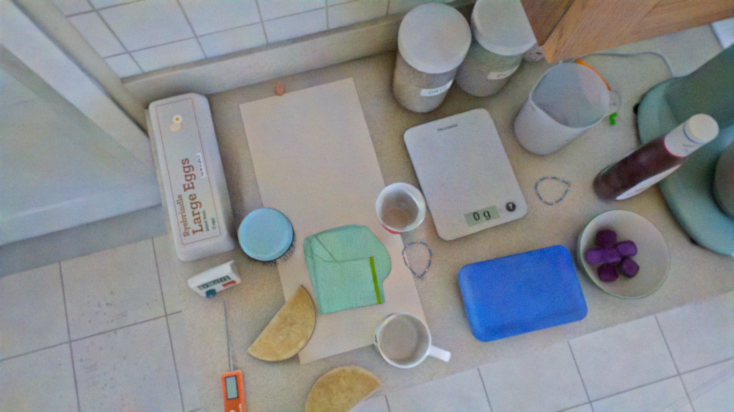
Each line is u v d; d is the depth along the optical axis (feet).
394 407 5.525
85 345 5.633
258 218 2.655
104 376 5.556
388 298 2.854
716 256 2.949
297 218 2.961
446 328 2.822
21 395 5.493
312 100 3.150
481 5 2.666
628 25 1.451
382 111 3.143
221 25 2.610
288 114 3.124
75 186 4.875
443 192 2.957
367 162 3.054
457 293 2.871
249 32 2.729
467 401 5.553
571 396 5.583
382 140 3.095
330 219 2.963
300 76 3.193
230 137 3.083
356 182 3.022
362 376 2.658
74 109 3.603
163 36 2.568
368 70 3.212
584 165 3.076
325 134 3.095
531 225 2.977
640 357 5.699
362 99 3.161
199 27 2.577
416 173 2.989
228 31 2.672
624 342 5.737
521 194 2.962
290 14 2.677
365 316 2.828
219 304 2.834
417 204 2.714
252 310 2.829
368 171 3.040
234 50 2.849
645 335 5.760
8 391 5.501
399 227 2.953
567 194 3.028
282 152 3.061
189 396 5.519
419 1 2.882
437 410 5.525
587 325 2.839
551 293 2.672
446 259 2.919
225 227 2.713
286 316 2.726
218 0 2.426
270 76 3.139
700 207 2.899
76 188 4.925
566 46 1.473
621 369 5.663
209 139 2.863
